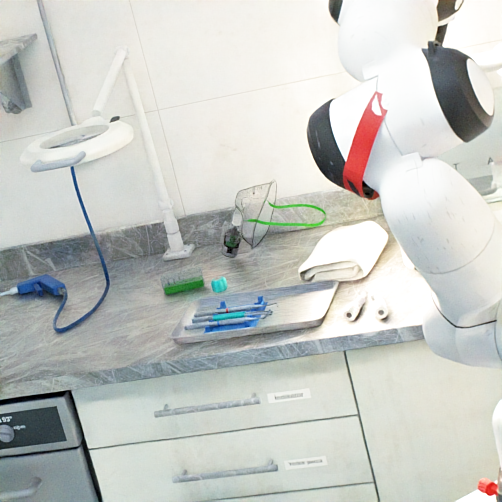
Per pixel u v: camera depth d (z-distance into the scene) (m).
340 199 2.926
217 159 2.982
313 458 2.512
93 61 2.974
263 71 2.893
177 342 2.536
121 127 2.503
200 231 3.026
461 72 1.599
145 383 2.543
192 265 2.936
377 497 2.510
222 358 2.455
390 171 1.647
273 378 2.478
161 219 3.054
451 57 1.614
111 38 2.947
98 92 2.995
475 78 1.605
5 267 3.169
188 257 2.993
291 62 2.873
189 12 2.888
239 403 2.471
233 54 2.896
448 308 1.734
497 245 1.663
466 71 1.601
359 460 2.492
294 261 2.795
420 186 1.612
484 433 2.417
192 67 2.926
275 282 2.710
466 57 1.620
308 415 2.486
